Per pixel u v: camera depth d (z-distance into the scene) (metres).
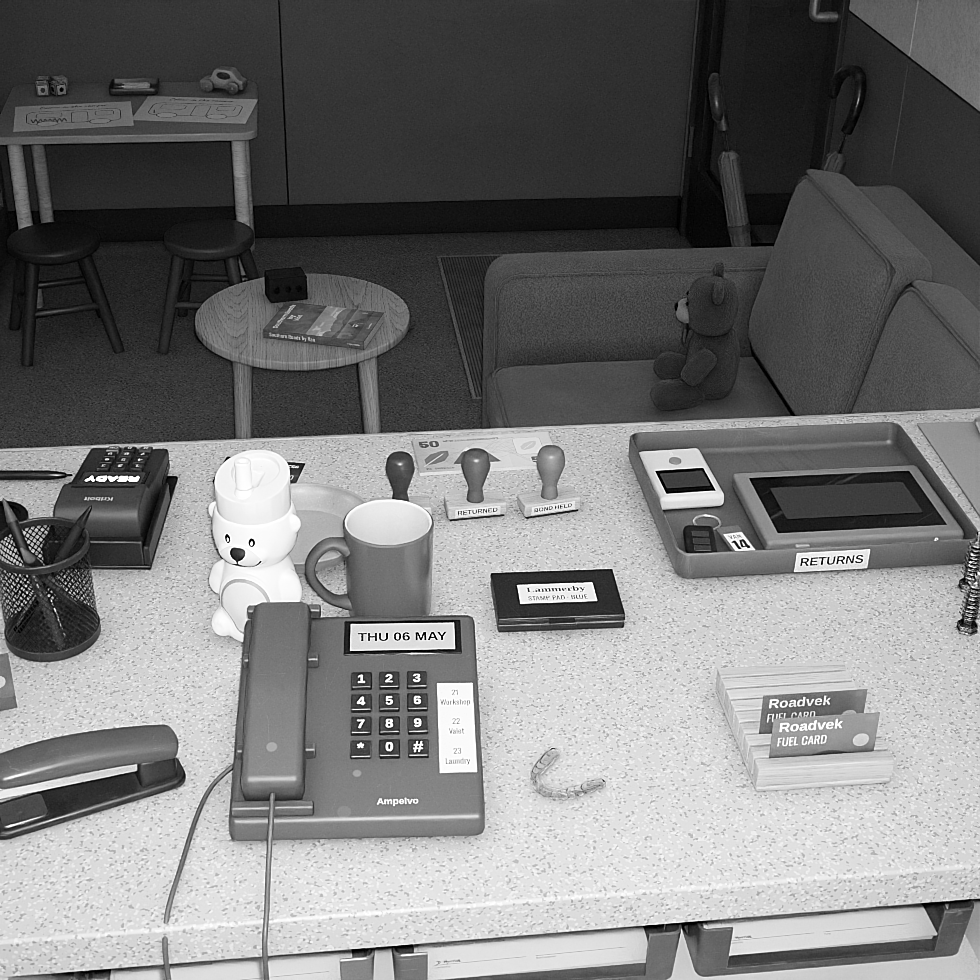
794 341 2.751
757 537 1.543
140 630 1.392
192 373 3.866
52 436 3.577
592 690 1.333
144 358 3.932
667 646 1.390
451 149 4.580
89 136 3.926
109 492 1.485
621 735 1.283
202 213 4.575
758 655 1.381
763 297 2.903
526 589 1.434
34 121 4.008
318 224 4.638
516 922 1.132
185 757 1.247
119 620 1.405
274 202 4.594
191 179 4.527
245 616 1.350
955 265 2.585
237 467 1.292
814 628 1.418
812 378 2.669
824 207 2.730
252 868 1.144
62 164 4.457
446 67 4.455
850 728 1.224
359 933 1.117
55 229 3.921
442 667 1.259
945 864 1.163
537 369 2.957
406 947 1.431
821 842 1.181
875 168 3.160
